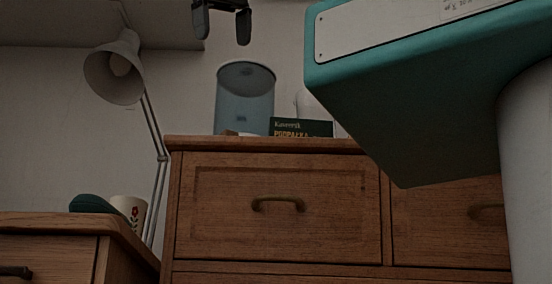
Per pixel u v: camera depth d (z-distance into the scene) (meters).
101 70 1.274
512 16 0.435
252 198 1.028
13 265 0.905
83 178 1.550
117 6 1.489
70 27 1.587
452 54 0.470
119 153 1.568
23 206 1.532
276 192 1.030
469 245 0.986
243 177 1.042
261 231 1.009
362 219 1.007
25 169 1.565
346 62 0.505
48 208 1.527
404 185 0.734
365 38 0.500
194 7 1.066
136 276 1.069
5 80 1.653
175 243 1.004
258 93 1.509
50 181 1.551
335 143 1.040
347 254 0.984
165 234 1.015
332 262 0.983
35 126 1.604
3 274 0.866
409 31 0.477
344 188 1.027
